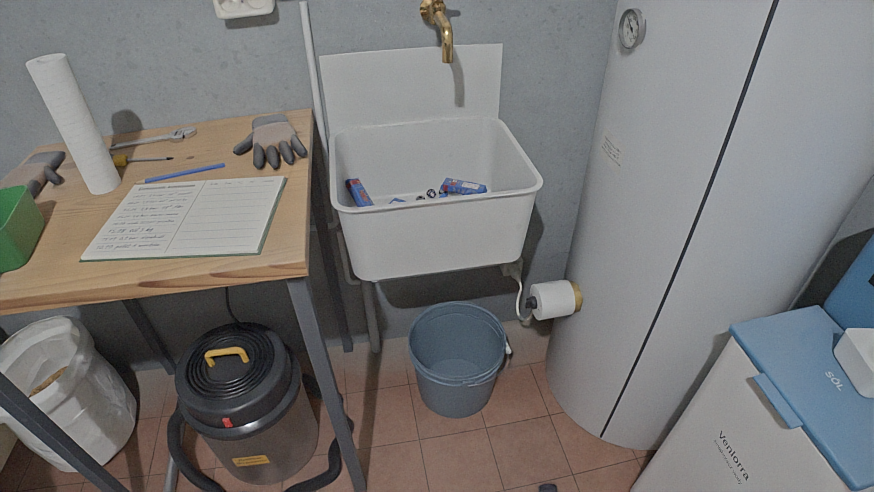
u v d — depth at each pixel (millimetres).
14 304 620
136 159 898
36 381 1253
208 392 1033
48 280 642
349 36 998
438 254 1000
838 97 613
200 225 729
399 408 1456
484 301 1635
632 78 811
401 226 928
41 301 627
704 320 938
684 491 972
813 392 678
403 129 1150
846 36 562
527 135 1248
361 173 1199
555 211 1437
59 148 971
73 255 686
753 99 657
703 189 780
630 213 917
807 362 722
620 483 1261
